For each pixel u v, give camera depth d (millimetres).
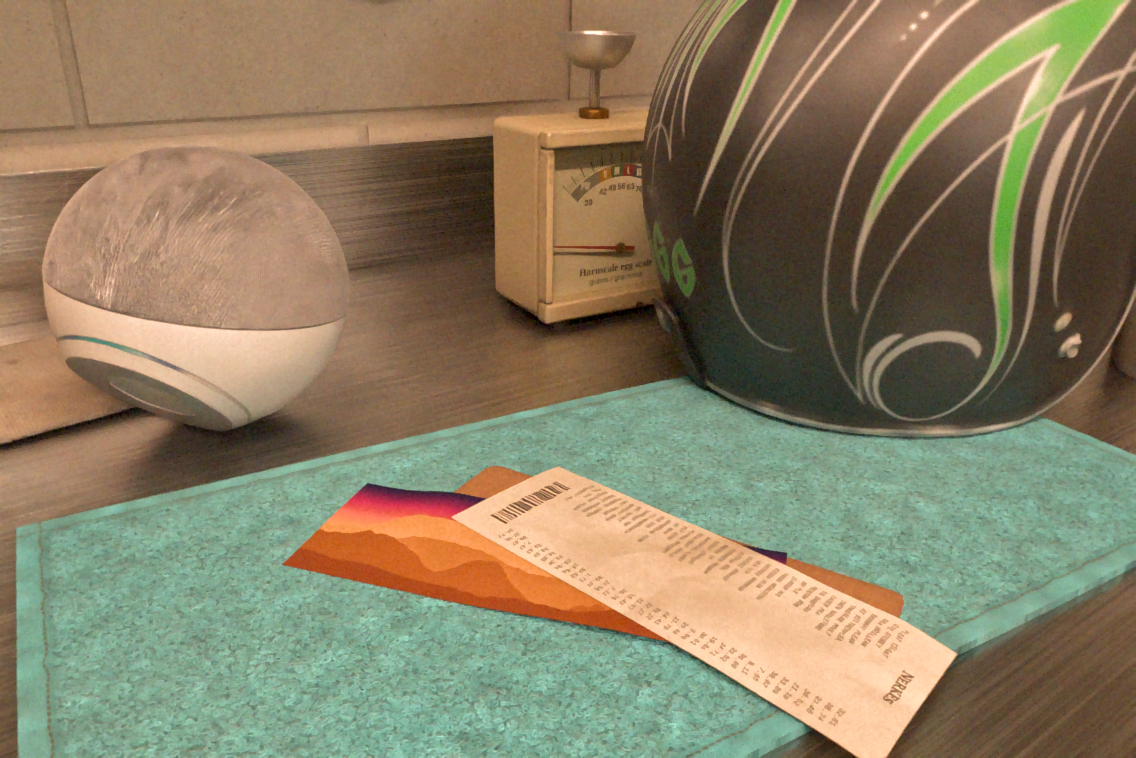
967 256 388
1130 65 380
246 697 283
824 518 388
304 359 427
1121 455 448
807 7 389
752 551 355
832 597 330
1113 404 516
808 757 271
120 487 408
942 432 456
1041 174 375
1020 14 365
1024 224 383
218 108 634
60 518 375
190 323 384
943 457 442
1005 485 418
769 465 431
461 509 380
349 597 331
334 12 659
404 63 704
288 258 407
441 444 444
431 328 609
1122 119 382
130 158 409
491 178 782
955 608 332
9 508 389
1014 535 379
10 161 571
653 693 288
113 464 427
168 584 335
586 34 573
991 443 458
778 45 392
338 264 442
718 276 437
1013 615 329
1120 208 400
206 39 614
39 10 553
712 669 299
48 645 303
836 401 448
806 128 384
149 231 380
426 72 717
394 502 390
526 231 601
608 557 349
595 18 793
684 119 431
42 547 356
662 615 317
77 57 574
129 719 273
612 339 597
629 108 853
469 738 269
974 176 372
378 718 276
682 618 316
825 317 416
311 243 420
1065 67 367
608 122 597
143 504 387
